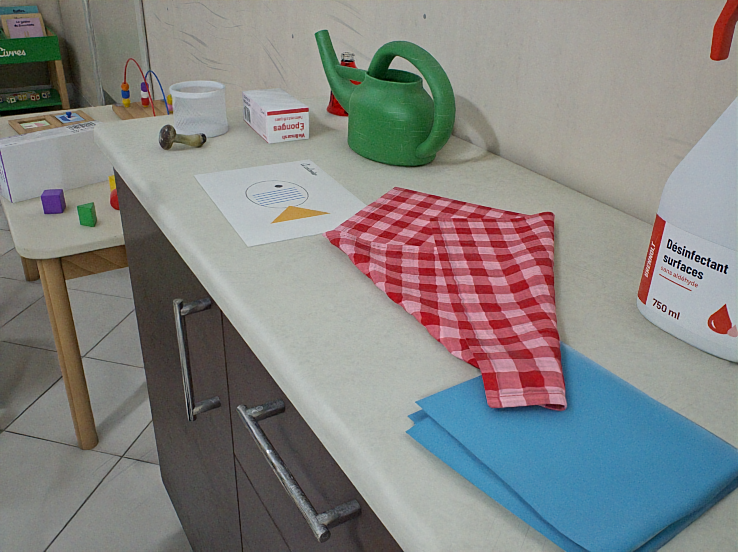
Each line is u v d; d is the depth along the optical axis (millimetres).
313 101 1145
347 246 642
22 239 1306
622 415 448
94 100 3544
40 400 1674
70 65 3976
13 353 1841
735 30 616
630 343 535
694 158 502
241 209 744
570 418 444
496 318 553
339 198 777
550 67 814
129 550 1299
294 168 859
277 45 1463
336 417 454
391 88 853
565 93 803
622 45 721
